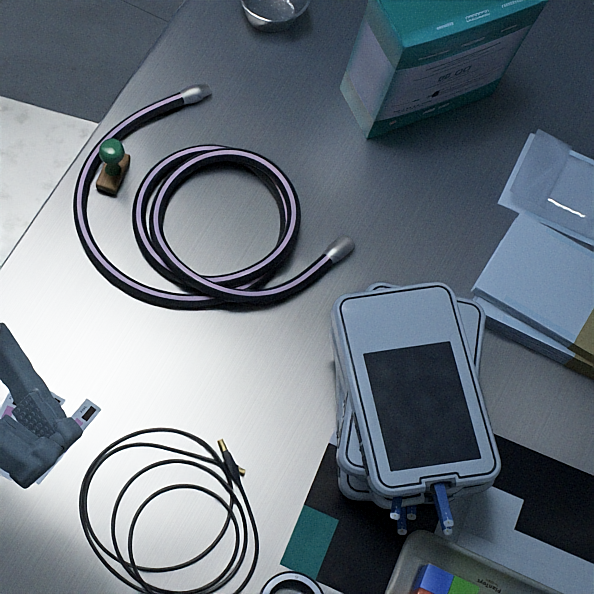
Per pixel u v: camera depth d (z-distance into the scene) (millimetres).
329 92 1162
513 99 1151
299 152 1136
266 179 1112
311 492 1002
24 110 1302
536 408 1025
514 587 953
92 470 1013
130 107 1164
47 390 634
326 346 1055
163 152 1142
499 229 1095
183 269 1058
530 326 1027
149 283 1087
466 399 898
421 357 914
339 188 1119
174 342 1062
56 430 613
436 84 1060
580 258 1033
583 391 1029
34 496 1010
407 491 874
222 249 1098
